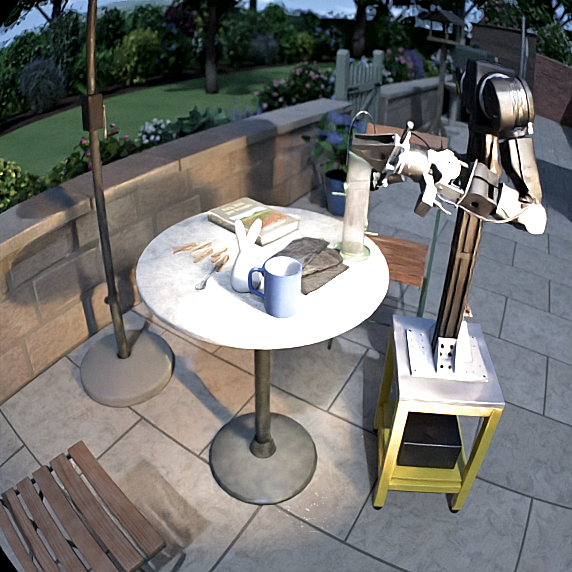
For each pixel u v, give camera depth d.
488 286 2.626
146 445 1.540
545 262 2.968
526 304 2.474
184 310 0.965
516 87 0.756
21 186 1.958
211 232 1.300
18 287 1.586
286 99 6.495
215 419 1.678
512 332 2.227
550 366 1.986
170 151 2.411
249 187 2.979
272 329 0.925
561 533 1.189
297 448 1.542
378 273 1.142
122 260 2.121
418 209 0.806
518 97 0.757
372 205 3.637
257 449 1.481
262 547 1.244
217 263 1.112
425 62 8.300
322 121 3.098
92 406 1.667
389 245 1.925
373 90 4.814
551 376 1.922
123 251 2.113
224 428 1.612
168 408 1.705
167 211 2.332
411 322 1.417
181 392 1.785
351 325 0.962
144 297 1.002
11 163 2.043
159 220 2.294
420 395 1.140
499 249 3.092
